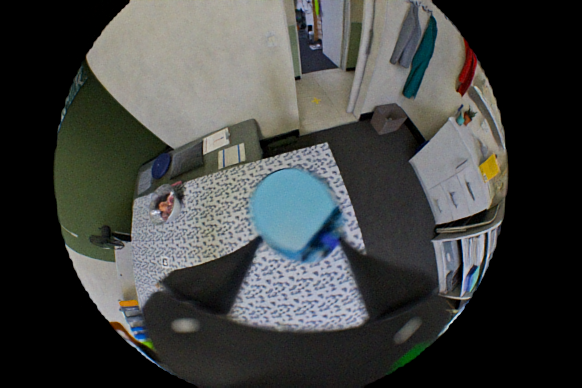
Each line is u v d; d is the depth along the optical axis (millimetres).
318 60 2679
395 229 1200
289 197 98
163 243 652
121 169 1192
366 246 1206
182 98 1005
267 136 1760
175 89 908
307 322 411
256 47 823
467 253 456
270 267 538
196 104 1108
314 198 95
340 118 1885
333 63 2551
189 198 742
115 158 1109
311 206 93
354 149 1655
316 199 95
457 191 742
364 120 1808
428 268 903
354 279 66
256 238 110
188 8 420
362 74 1318
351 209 577
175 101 1001
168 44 581
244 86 1096
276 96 1267
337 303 427
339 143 1725
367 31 846
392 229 1208
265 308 463
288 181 105
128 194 1241
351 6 1188
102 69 362
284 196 99
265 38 774
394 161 1493
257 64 947
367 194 1413
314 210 91
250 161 1132
